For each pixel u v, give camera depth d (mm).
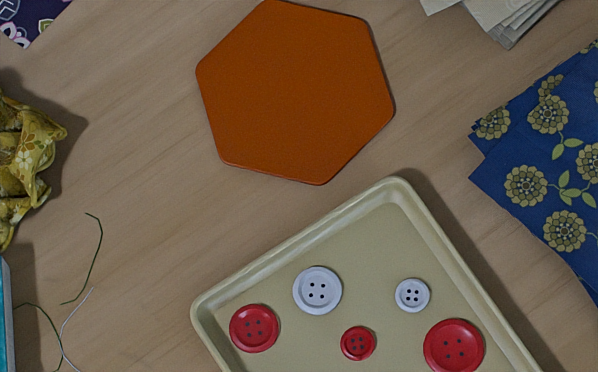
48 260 825
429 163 838
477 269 824
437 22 858
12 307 819
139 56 853
